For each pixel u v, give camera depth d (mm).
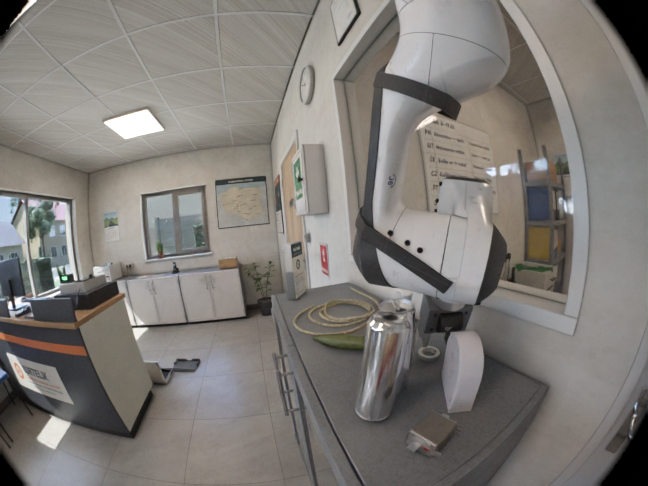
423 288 224
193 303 3025
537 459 141
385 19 492
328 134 1093
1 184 670
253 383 1768
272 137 3280
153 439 950
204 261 3426
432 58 125
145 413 1185
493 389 253
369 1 486
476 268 178
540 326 240
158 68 1166
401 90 157
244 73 1579
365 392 265
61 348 714
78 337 767
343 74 872
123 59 879
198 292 3036
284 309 774
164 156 3086
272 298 914
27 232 1282
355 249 262
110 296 1251
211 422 1251
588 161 134
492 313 351
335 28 751
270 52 1347
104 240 2886
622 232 91
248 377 1857
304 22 1044
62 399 677
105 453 633
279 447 1072
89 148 1905
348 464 198
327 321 651
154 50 951
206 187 3337
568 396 144
